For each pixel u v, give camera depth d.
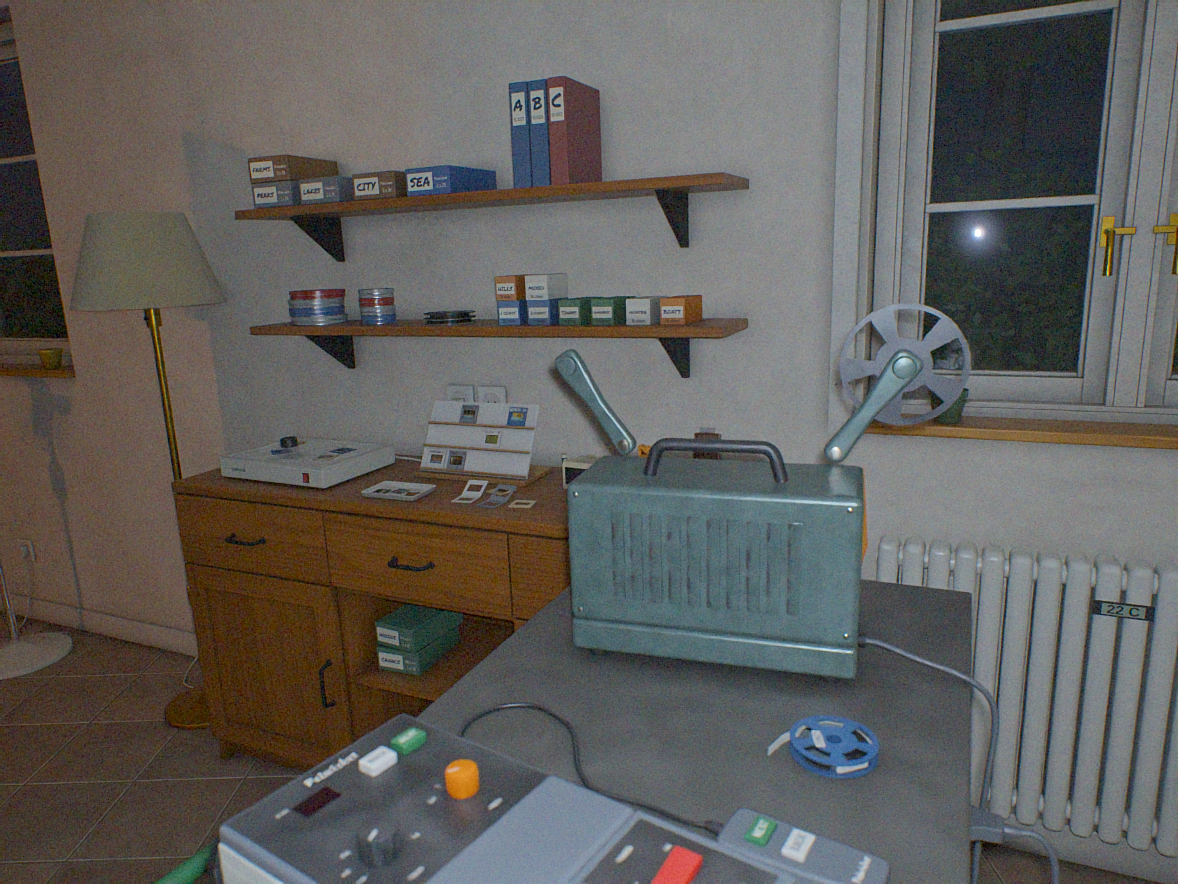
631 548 0.865
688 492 0.834
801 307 1.820
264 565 2.063
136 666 2.913
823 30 1.680
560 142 1.738
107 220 2.173
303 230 2.179
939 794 0.666
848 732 0.733
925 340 0.868
